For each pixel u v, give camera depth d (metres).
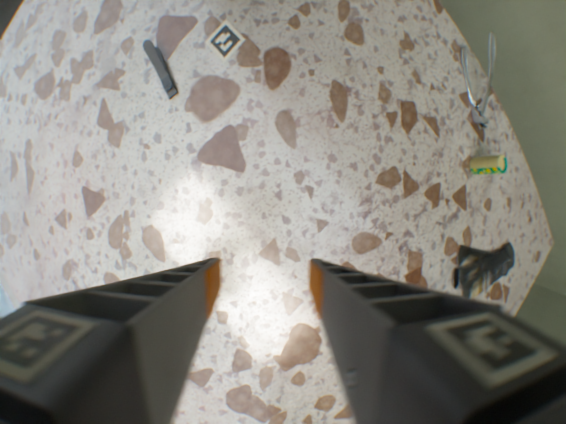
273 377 0.372
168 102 0.330
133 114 0.329
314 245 0.357
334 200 0.353
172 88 0.321
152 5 0.314
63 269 0.341
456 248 0.370
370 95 0.343
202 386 0.369
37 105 0.314
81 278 0.344
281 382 0.374
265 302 0.361
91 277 0.345
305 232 0.355
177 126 0.334
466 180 0.361
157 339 0.051
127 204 0.339
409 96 0.345
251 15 0.325
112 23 0.312
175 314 0.063
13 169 0.320
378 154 0.351
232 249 0.352
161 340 0.053
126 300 0.056
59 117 0.320
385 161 0.352
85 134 0.326
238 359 0.367
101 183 0.334
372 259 0.363
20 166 0.321
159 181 0.339
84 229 0.338
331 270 0.106
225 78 0.332
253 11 0.325
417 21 0.335
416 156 0.354
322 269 0.103
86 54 0.314
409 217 0.361
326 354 0.373
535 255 0.385
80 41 0.311
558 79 0.276
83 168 0.330
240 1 0.322
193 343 0.079
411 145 0.352
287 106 0.339
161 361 0.052
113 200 0.338
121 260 0.346
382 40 0.336
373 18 0.333
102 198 0.336
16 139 0.316
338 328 0.076
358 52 0.337
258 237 0.352
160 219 0.344
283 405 0.378
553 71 0.278
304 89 0.338
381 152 0.351
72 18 0.305
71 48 0.311
